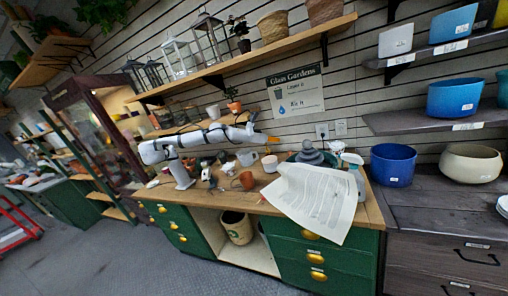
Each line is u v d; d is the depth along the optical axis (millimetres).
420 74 782
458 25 513
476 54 691
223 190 1015
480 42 498
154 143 681
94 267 1788
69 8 1400
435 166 910
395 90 846
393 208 750
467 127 603
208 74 956
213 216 1386
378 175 874
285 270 1021
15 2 1434
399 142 953
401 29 559
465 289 718
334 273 849
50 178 2433
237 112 1065
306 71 950
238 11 934
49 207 2471
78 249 2131
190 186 1176
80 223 2432
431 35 573
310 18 707
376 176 889
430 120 686
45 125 1954
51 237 2563
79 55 1613
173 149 1091
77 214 2412
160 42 1214
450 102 625
